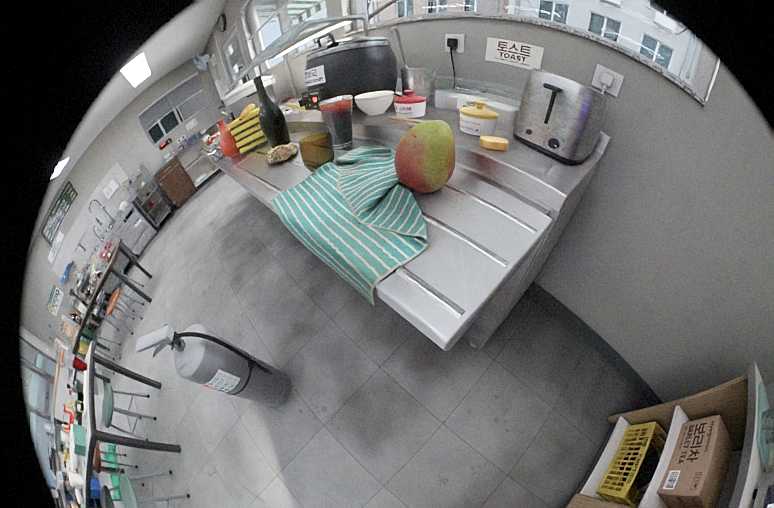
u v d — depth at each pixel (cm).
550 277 107.5
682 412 50.3
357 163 41.1
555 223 38.8
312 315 123.2
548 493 85.6
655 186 38.8
